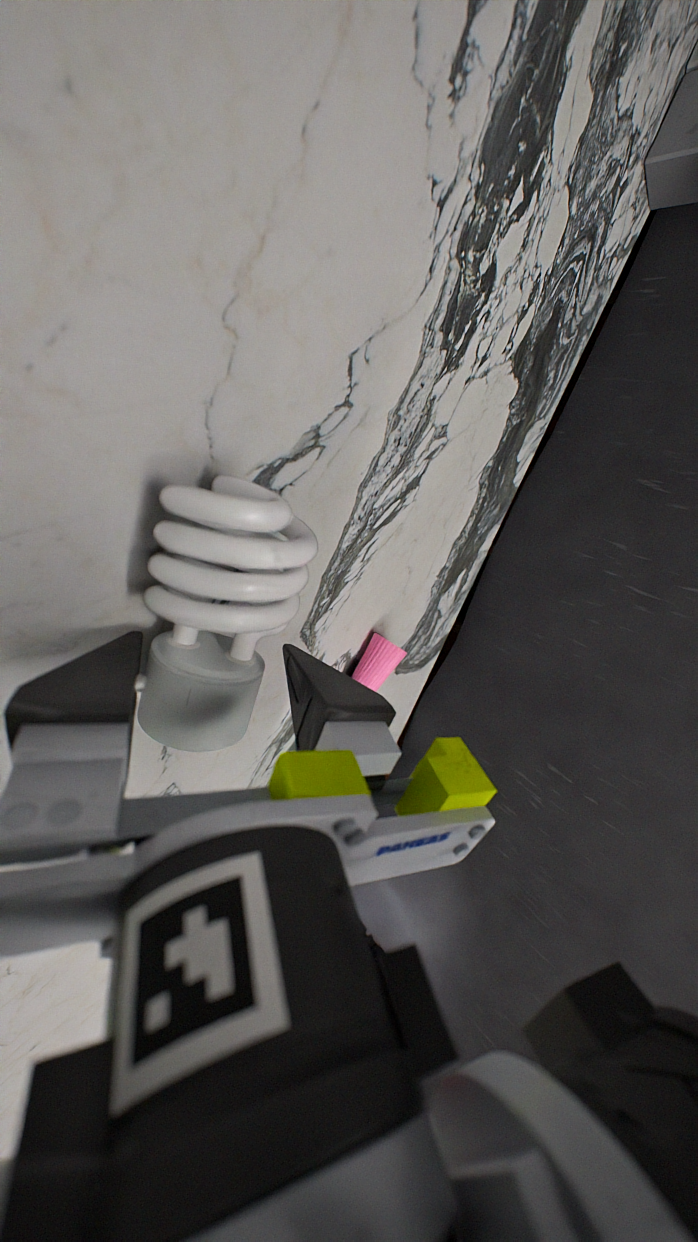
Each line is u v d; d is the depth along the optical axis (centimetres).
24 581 13.0
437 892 38.9
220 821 8.5
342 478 19.7
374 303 16.5
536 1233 5.2
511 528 33.1
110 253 10.8
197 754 22.1
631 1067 7.7
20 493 11.9
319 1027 6.3
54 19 8.6
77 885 7.9
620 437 28.6
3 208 9.3
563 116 18.3
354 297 15.8
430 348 19.5
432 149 15.1
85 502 13.1
